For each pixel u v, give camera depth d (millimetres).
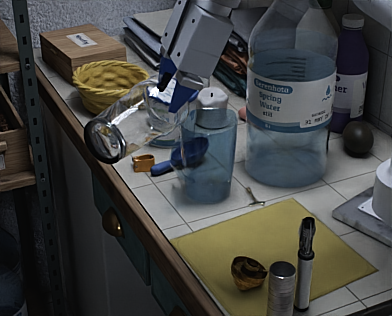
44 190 1794
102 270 1807
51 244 1877
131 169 1435
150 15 2033
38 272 2425
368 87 1598
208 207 1313
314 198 1339
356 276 1135
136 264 1442
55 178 2143
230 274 1140
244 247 1203
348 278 1131
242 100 1726
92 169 1520
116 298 1837
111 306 1842
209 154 1490
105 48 1822
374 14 1002
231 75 1775
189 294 1116
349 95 1518
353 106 1533
